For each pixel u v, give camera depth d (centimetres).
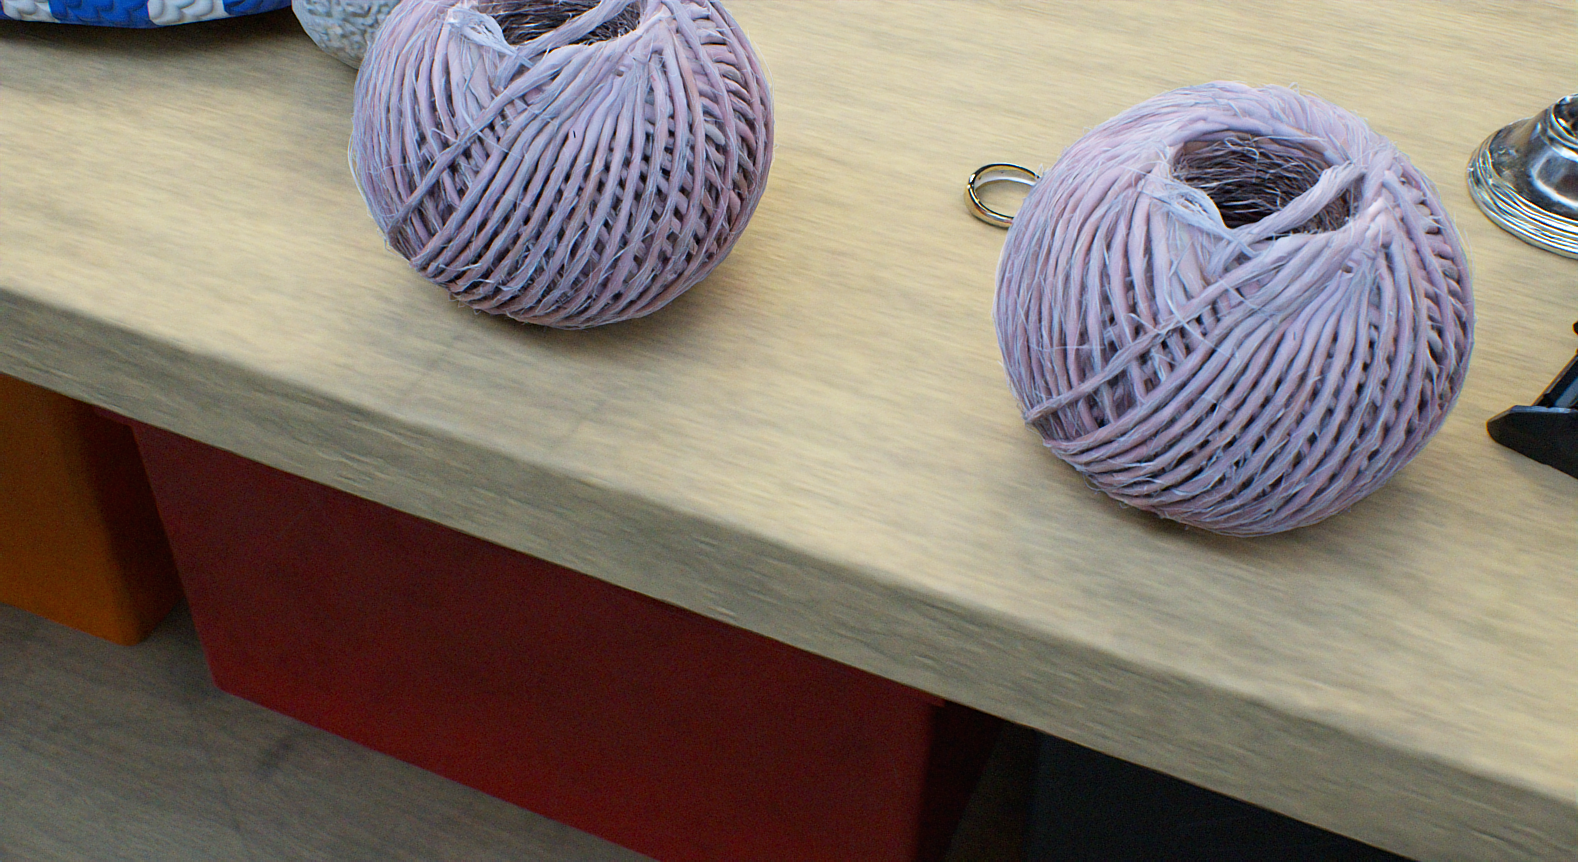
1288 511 33.5
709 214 38.1
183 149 45.1
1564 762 32.1
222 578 112.3
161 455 106.8
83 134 45.5
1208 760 34.6
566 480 37.3
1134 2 51.2
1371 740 32.6
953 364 39.7
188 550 111.9
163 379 40.8
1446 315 33.2
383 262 41.9
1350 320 32.1
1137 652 33.8
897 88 47.7
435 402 38.5
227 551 110.2
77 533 116.8
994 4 51.0
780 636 37.5
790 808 102.8
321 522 104.4
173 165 44.6
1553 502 36.8
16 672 122.4
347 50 45.2
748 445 37.7
